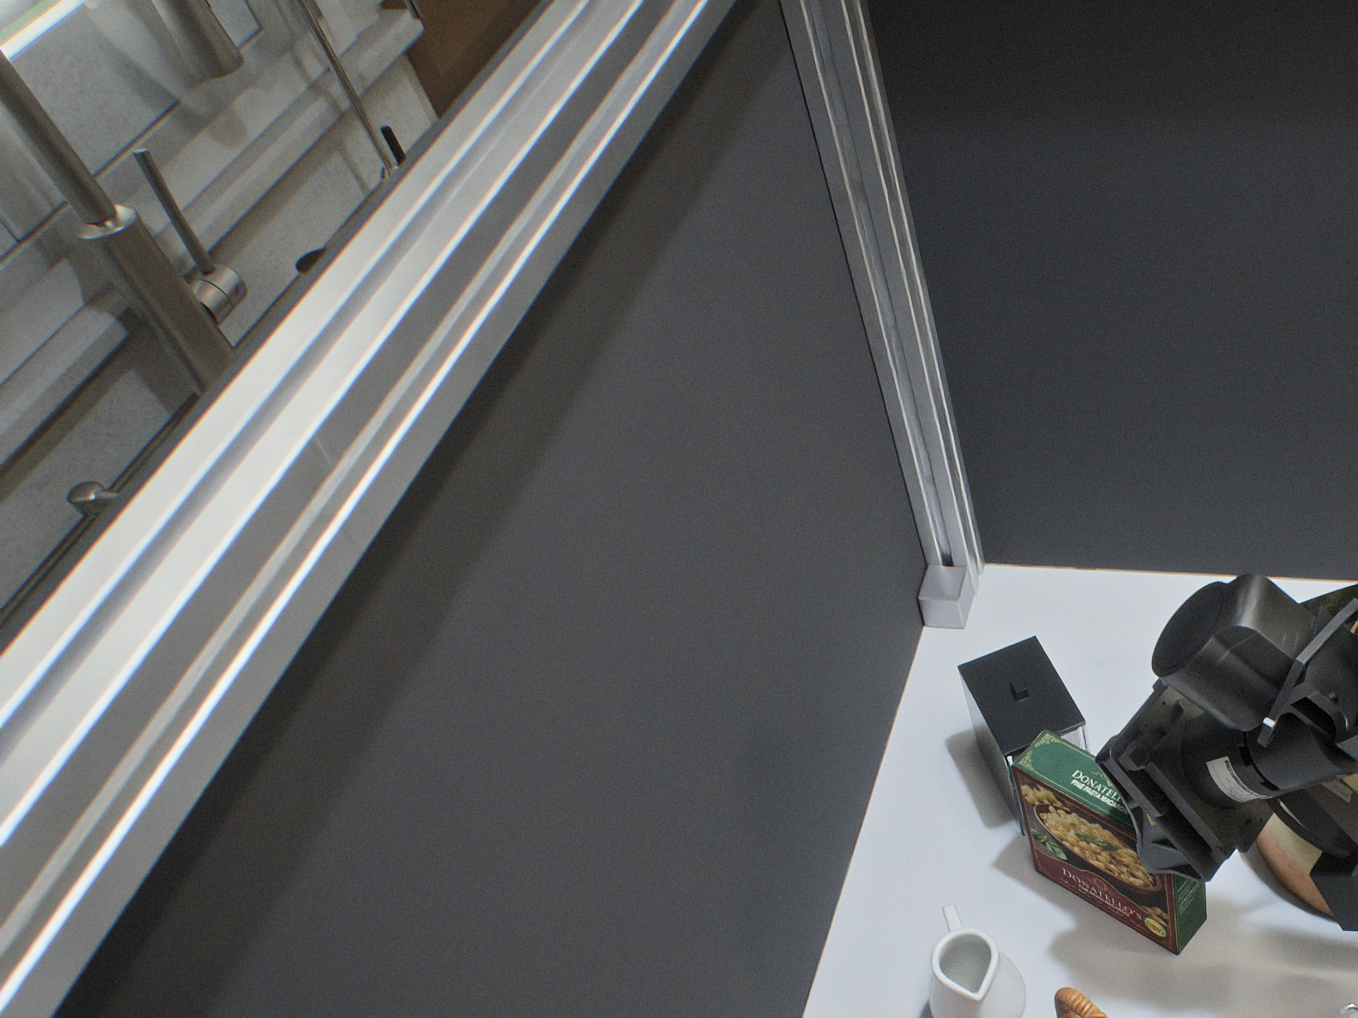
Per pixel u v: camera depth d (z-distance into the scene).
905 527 1.057
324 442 0.389
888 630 1.034
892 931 0.946
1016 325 0.956
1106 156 0.842
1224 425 0.999
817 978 0.929
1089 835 0.863
